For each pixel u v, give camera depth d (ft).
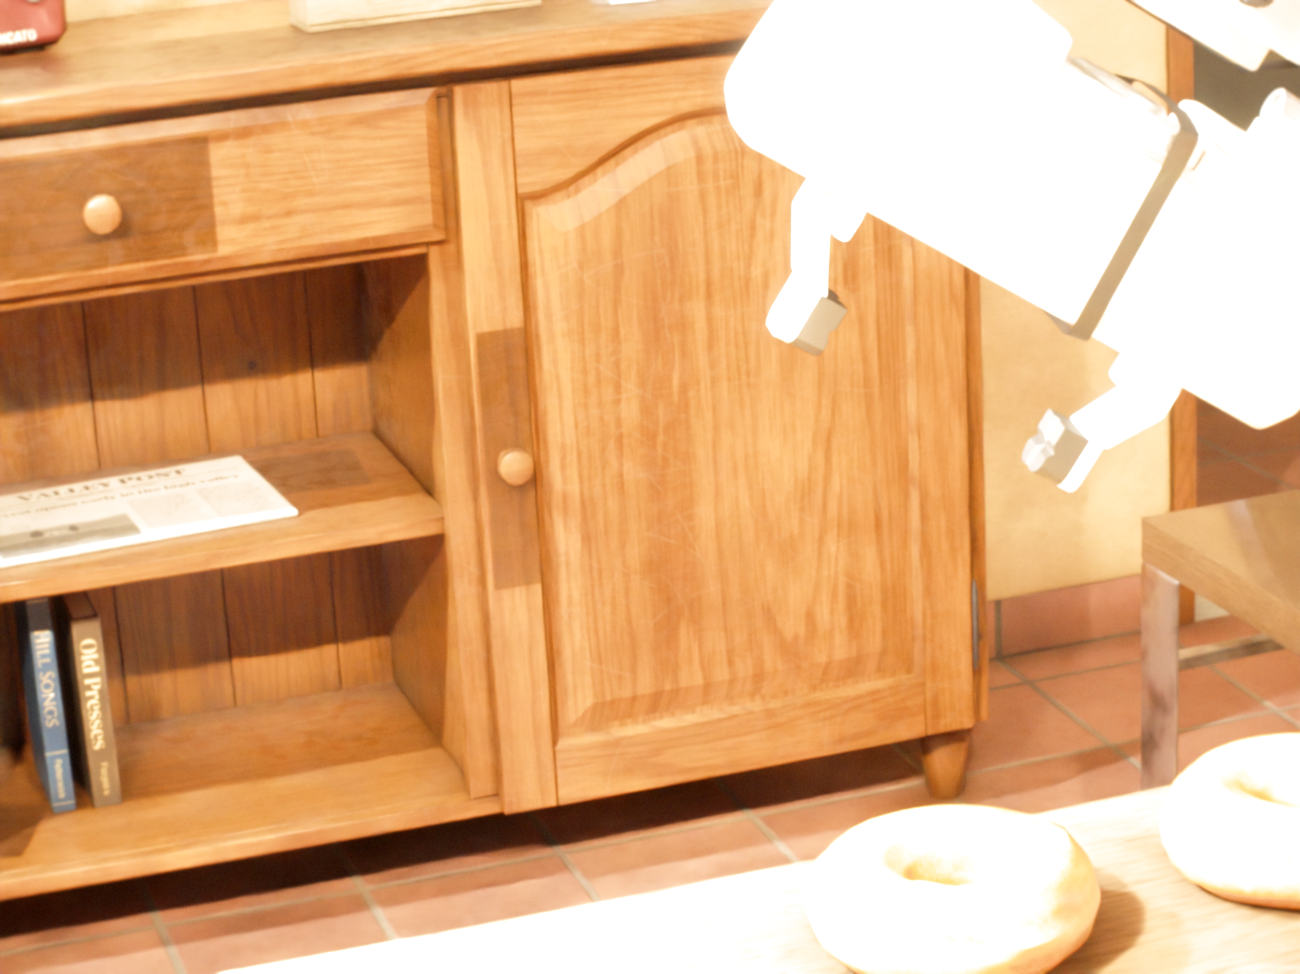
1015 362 10.845
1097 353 10.948
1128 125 2.815
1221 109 17.608
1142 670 8.208
